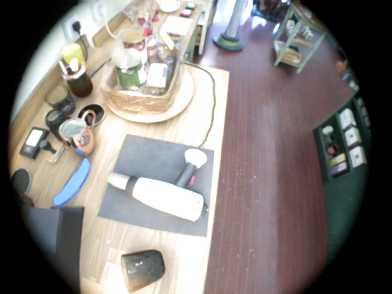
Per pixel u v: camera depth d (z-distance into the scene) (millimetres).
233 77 2102
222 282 1093
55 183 443
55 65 570
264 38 2746
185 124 587
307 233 1306
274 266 1168
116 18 880
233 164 1533
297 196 1456
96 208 429
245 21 2991
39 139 480
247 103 1914
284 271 1154
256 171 1527
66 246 318
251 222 1312
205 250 414
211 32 2593
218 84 702
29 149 460
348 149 1312
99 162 489
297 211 1390
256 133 1728
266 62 2374
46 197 421
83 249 379
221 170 1493
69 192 419
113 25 876
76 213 380
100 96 604
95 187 454
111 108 540
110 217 421
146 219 430
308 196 1467
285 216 1360
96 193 447
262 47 2575
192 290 368
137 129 556
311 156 1680
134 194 408
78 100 586
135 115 535
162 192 399
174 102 578
